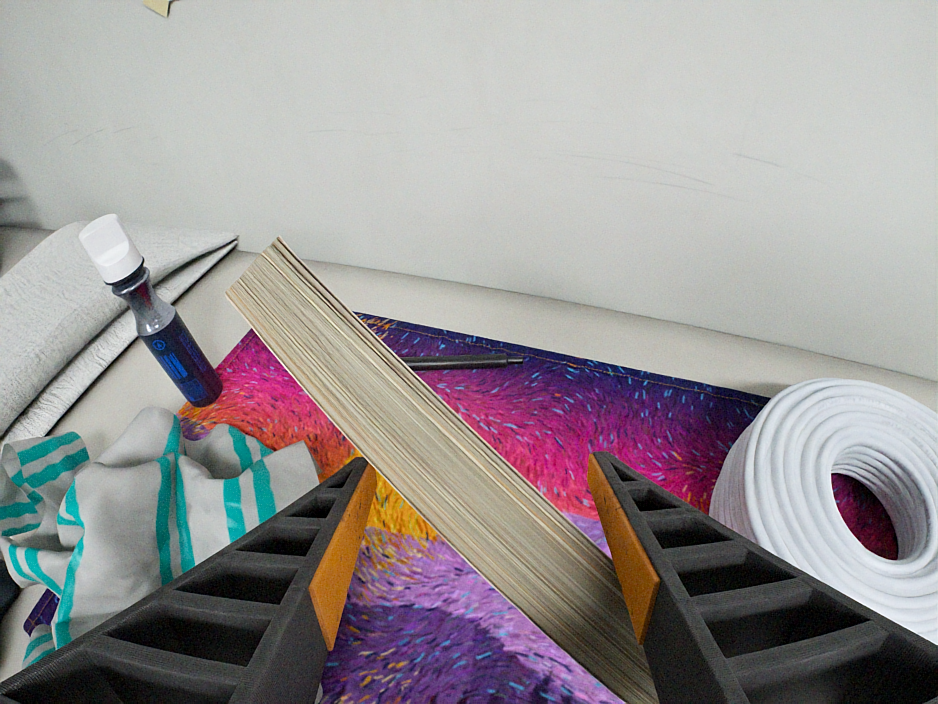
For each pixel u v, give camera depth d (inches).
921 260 9.12
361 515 4.06
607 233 12.77
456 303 15.41
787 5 6.97
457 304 15.37
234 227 18.59
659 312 13.99
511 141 11.83
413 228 15.26
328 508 3.95
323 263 17.91
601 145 11.00
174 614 2.45
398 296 15.95
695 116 9.54
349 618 8.68
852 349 11.87
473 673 7.77
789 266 11.10
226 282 17.80
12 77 16.30
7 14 13.27
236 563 2.92
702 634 2.13
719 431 10.96
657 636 2.63
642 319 14.14
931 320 9.98
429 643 8.24
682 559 2.83
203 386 12.47
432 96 11.63
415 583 9.12
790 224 10.31
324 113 13.11
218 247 19.01
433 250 15.65
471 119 11.76
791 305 11.87
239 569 2.94
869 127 7.82
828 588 2.26
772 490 7.53
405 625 8.52
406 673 7.84
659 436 11.09
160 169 17.57
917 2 5.55
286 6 10.79
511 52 10.07
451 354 13.70
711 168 10.26
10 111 18.39
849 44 6.89
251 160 15.50
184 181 17.59
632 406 11.82
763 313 12.46
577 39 9.31
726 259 11.81
